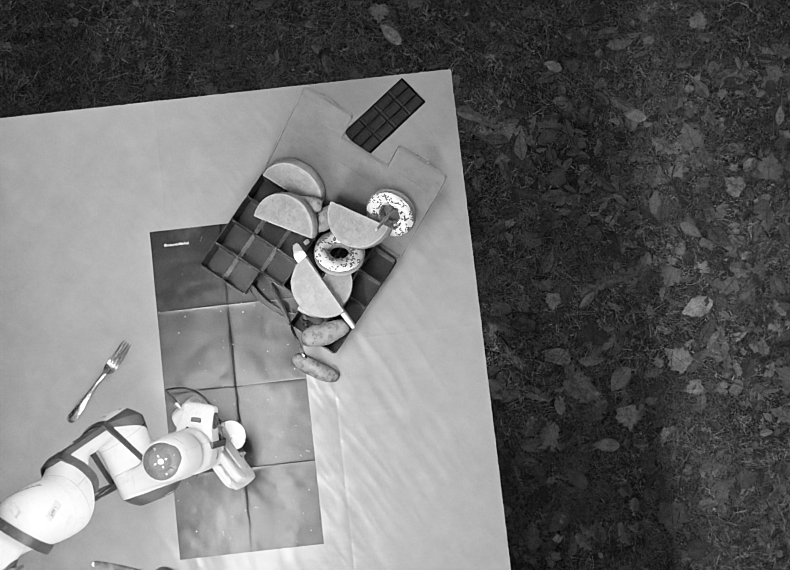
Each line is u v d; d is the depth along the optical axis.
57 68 4.378
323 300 3.259
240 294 3.374
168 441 2.908
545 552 4.200
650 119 4.351
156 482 2.913
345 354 3.357
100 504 3.317
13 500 2.685
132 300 3.374
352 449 3.331
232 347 3.359
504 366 4.265
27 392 3.349
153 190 3.405
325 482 3.322
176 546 3.305
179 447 2.908
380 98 3.426
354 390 3.347
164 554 3.303
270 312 3.369
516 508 4.216
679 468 4.227
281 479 3.322
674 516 4.211
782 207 4.319
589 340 4.271
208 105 3.429
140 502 2.966
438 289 3.375
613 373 4.259
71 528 2.747
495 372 4.261
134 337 3.363
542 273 4.299
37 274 3.382
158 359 3.357
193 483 3.322
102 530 3.310
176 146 3.417
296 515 3.313
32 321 3.369
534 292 4.292
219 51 4.382
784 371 4.259
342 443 3.332
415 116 3.424
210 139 3.419
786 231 4.311
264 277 3.379
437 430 3.335
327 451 3.330
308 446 3.331
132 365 3.355
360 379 3.350
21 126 3.424
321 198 3.321
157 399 3.346
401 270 3.380
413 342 3.360
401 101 3.423
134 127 3.423
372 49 4.382
